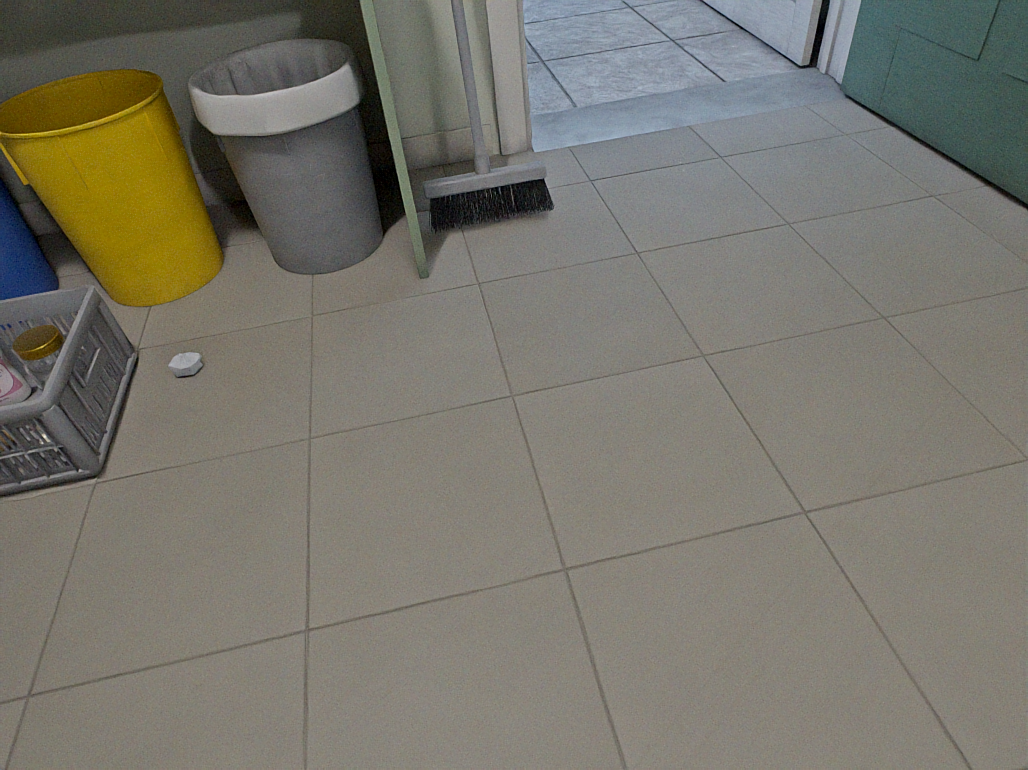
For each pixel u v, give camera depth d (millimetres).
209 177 1660
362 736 750
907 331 1155
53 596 914
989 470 936
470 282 1368
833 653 773
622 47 2307
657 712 742
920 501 909
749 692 749
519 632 822
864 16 1710
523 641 814
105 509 1017
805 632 793
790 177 1568
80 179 1184
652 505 940
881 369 1094
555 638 813
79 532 991
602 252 1407
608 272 1354
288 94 1162
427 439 1066
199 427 1129
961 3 1423
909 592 818
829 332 1169
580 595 851
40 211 1630
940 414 1016
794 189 1527
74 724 786
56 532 993
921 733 706
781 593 831
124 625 873
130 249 1304
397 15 1523
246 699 790
